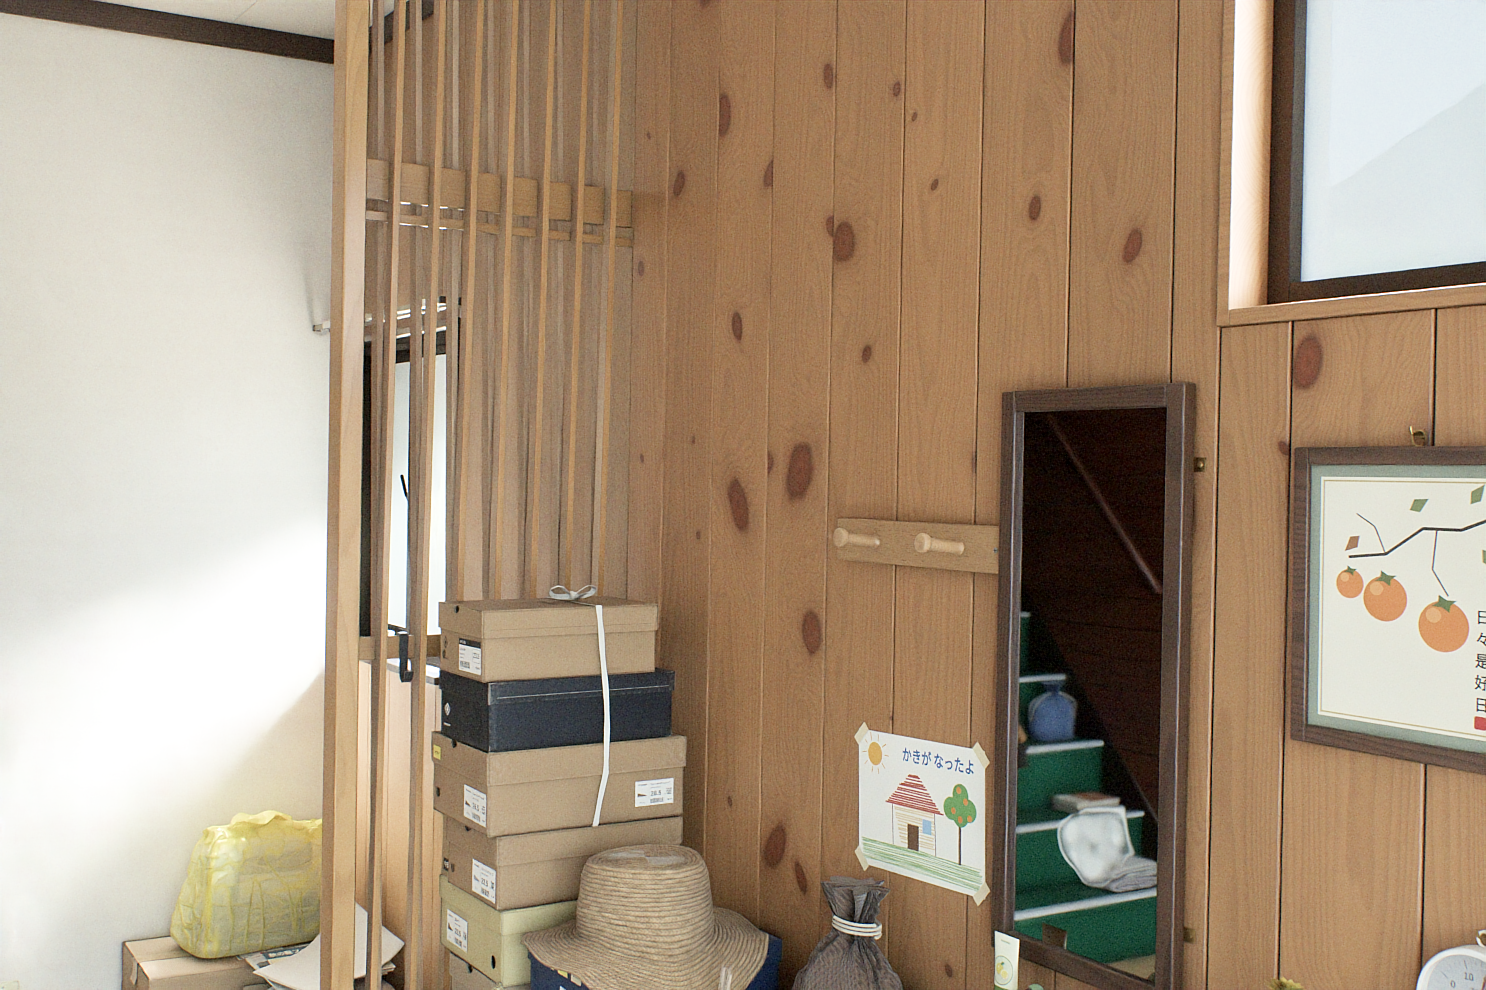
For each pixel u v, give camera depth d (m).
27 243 3.808
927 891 2.152
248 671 4.105
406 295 3.845
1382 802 1.561
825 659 2.358
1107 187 1.883
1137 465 1.823
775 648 2.471
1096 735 1.873
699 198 2.680
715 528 2.625
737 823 2.559
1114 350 1.870
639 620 2.568
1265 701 1.681
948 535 2.097
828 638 2.352
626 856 2.381
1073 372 1.927
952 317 2.120
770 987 2.394
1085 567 1.892
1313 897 1.628
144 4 3.892
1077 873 1.898
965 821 2.085
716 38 2.639
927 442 2.162
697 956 2.297
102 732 3.918
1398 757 1.531
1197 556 1.761
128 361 3.935
